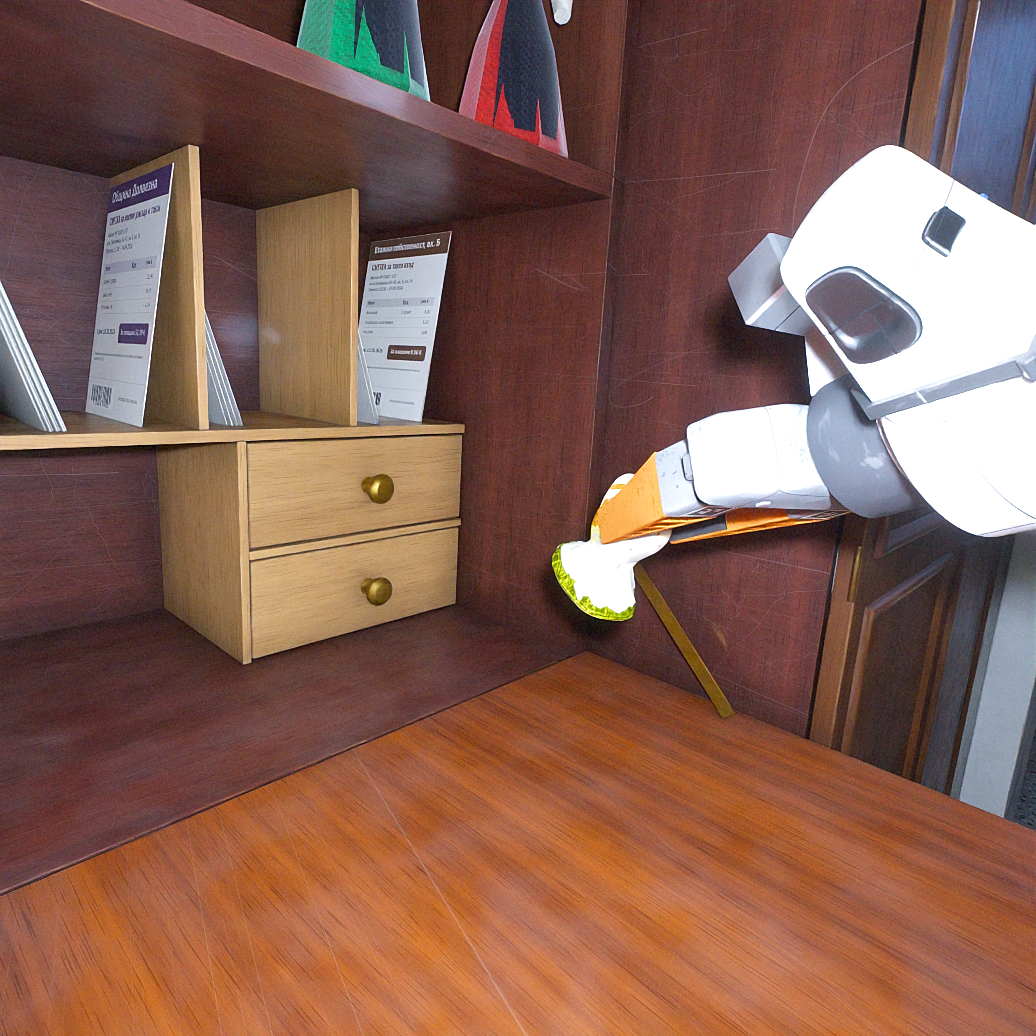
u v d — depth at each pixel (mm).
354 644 685
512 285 697
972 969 341
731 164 548
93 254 644
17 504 637
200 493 649
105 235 640
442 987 314
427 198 646
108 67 384
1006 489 196
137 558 722
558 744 524
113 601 713
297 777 464
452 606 809
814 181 507
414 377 774
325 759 490
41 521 653
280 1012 298
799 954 344
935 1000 322
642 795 466
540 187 583
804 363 527
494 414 736
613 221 613
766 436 256
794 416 258
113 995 301
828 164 499
